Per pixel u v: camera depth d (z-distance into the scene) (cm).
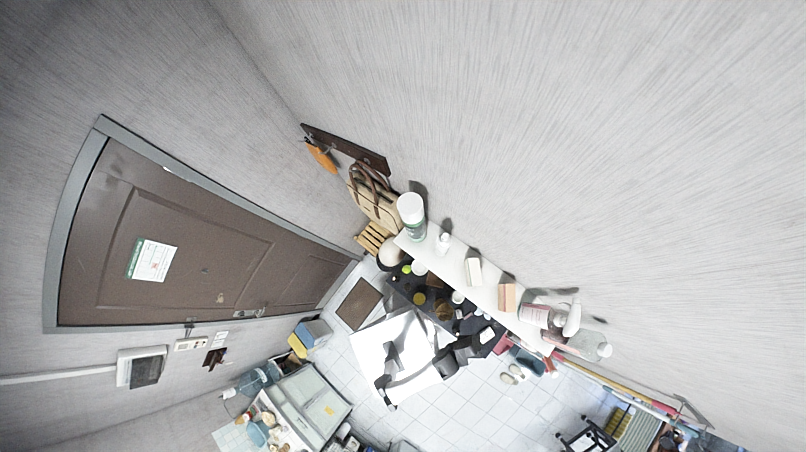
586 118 8.3
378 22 11.0
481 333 79.7
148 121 15.9
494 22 6.9
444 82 14.8
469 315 85.1
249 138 45.7
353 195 63.7
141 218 23.9
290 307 132.1
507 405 125.5
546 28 5.3
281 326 133.8
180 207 35.4
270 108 45.0
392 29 11.3
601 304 22.9
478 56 10.2
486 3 5.9
